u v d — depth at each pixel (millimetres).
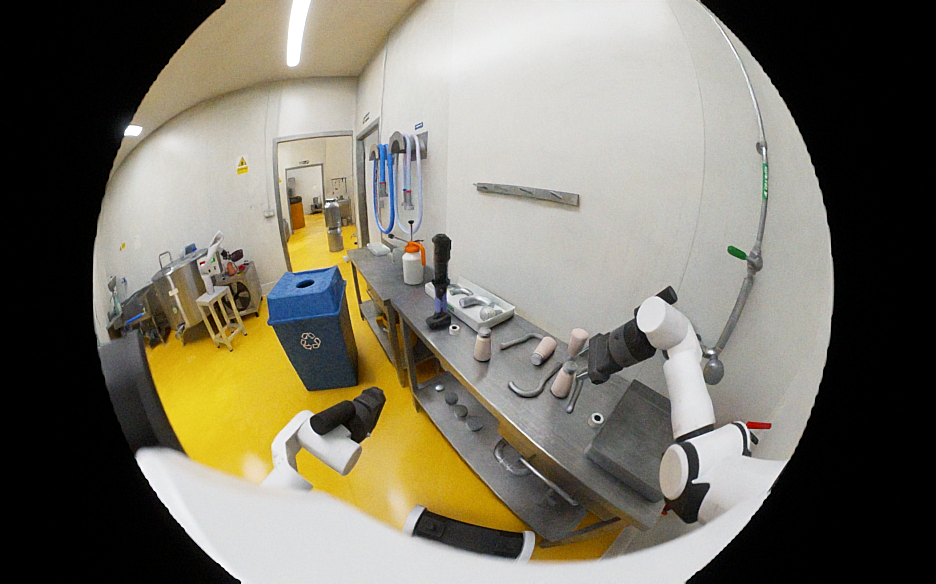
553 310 889
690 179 374
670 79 281
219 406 1035
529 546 536
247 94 1451
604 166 576
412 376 1271
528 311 1002
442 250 767
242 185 2039
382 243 2276
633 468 339
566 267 796
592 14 315
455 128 1072
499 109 817
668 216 462
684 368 229
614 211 597
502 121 828
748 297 287
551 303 890
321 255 4407
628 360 366
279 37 787
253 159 2000
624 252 605
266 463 831
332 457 256
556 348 777
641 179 496
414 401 1369
